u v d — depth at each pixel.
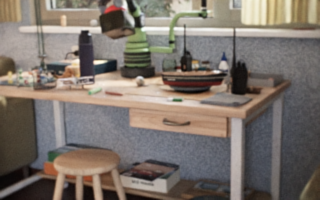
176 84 2.111
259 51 2.426
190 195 2.422
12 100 2.919
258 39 2.417
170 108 1.893
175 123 1.877
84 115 2.993
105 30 2.050
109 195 2.958
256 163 2.548
